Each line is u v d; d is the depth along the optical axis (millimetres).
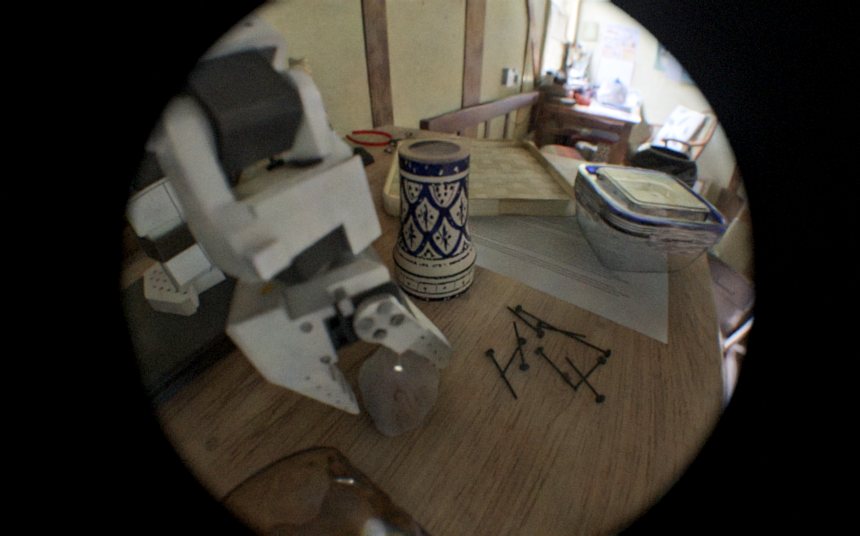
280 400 196
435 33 879
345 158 107
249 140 74
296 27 521
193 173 62
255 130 72
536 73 1768
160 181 153
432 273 253
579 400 198
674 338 238
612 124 1721
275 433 177
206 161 64
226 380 205
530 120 1951
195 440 166
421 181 209
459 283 269
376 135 759
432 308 268
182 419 176
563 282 298
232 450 165
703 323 250
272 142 83
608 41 2109
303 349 110
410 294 276
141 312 208
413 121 971
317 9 536
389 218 401
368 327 113
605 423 184
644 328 248
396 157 537
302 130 93
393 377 165
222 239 72
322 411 191
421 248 245
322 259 104
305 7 512
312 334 108
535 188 462
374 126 823
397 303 119
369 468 164
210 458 158
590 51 2219
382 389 163
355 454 170
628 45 2032
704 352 224
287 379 113
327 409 193
